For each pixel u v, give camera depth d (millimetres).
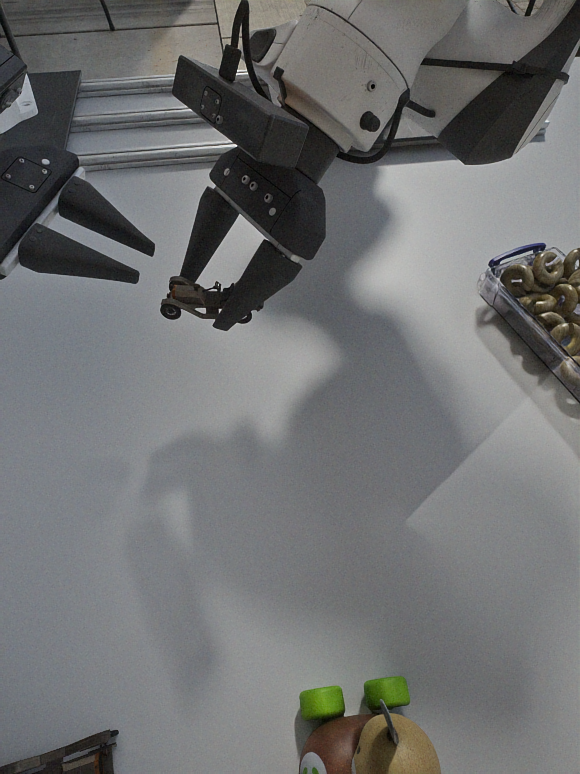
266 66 340
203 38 2948
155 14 3158
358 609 378
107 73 2688
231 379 501
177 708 341
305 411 479
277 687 349
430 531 412
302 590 386
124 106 820
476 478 439
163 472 443
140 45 2892
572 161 727
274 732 334
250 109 279
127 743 330
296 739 331
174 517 419
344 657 359
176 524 416
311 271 592
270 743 330
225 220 406
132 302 563
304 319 548
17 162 373
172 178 702
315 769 291
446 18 309
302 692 329
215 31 3007
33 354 520
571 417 476
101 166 708
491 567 395
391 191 685
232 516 420
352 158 372
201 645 364
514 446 458
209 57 2801
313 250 351
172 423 472
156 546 405
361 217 652
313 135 335
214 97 305
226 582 389
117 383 499
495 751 328
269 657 359
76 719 338
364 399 487
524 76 344
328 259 605
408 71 319
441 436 464
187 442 460
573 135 768
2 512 422
